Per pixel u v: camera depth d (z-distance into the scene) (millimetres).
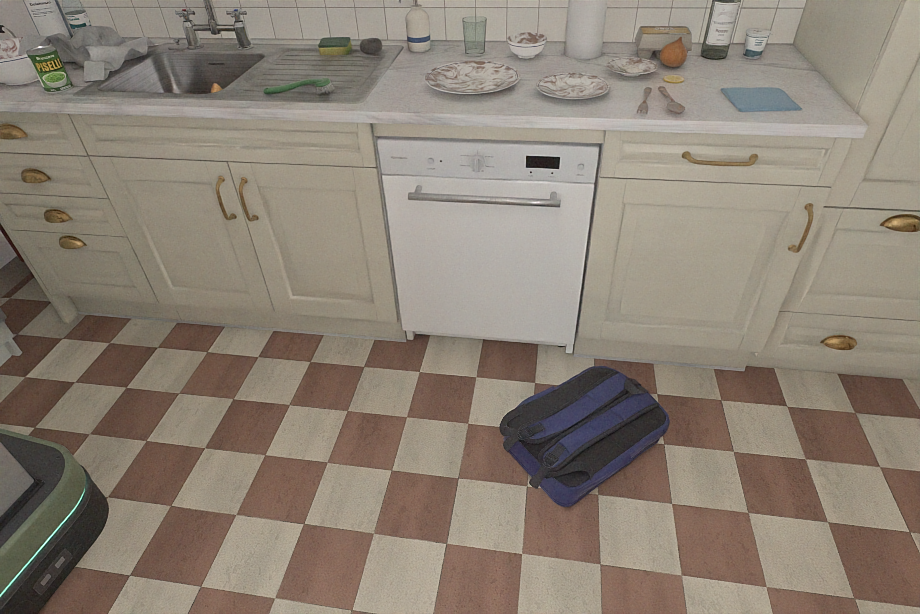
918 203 1469
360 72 1718
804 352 1832
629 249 1659
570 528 1557
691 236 1599
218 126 1610
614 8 1780
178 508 1645
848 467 1669
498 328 1946
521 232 1688
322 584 1466
